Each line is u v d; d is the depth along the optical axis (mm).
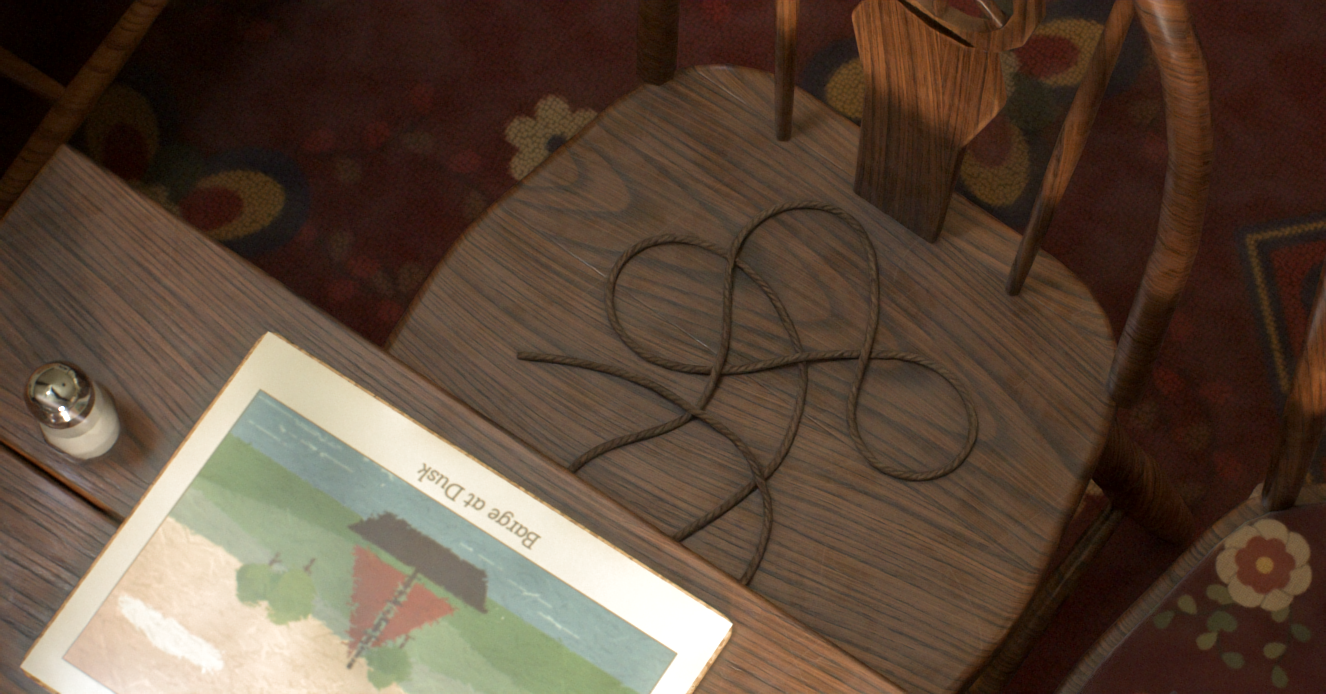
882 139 2032
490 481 1760
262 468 1762
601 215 2107
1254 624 2031
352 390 1774
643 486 2058
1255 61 2622
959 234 2102
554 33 2632
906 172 2046
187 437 1768
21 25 2637
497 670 1731
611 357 2081
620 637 1736
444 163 2602
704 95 2130
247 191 2597
